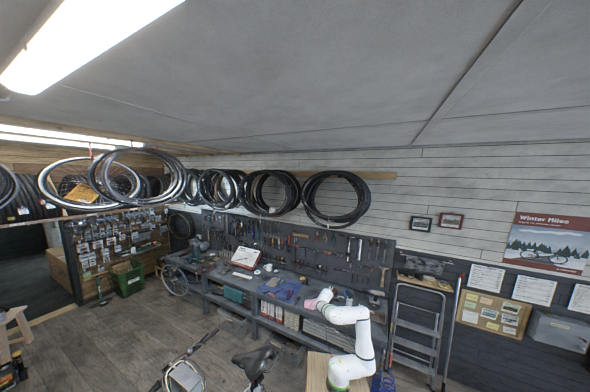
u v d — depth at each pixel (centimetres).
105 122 111.3
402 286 193.2
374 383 158.3
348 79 55.0
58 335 225.1
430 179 169.0
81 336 224.4
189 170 266.8
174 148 232.1
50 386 172.3
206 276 245.3
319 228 225.2
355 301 196.5
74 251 261.3
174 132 135.9
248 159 259.9
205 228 321.9
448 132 118.0
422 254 180.7
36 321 244.5
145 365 192.6
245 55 44.8
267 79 56.1
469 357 175.7
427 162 168.2
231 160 274.4
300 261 243.4
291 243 245.6
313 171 216.8
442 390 171.8
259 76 54.4
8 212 175.1
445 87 58.7
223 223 296.4
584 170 128.8
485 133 118.5
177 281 284.2
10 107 87.3
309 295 204.6
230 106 79.7
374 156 187.1
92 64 50.0
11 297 289.2
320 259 229.7
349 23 34.7
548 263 143.0
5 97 70.0
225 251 289.5
